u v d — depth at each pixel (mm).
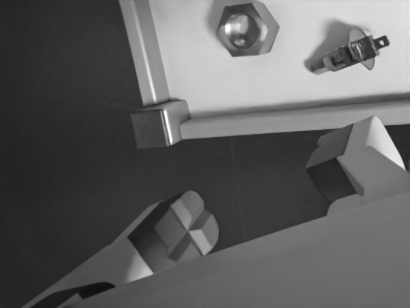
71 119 1465
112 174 1450
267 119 231
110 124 1415
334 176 80
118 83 1373
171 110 248
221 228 1340
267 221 1278
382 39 200
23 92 1511
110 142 1428
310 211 1222
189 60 258
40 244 1615
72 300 93
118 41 1342
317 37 227
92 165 1472
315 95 234
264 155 1240
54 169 1531
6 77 1522
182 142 1332
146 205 1425
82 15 1368
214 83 255
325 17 224
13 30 1471
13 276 1685
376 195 56
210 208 1341
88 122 1444
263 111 247
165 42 261
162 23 259
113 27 1338
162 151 1364
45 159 1536
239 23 238
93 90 1412
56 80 1454
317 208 1212
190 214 110
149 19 258
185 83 262
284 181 1233
